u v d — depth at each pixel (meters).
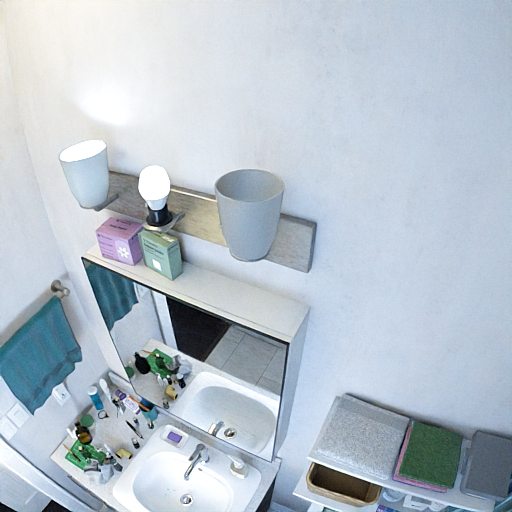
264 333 0.765
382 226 0.620
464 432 0.824
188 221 0.809
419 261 0.622
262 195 0.645
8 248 1.039
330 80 0.510
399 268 0.652
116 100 0.721
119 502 1.309
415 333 0.721
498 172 0.459
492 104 0.407
